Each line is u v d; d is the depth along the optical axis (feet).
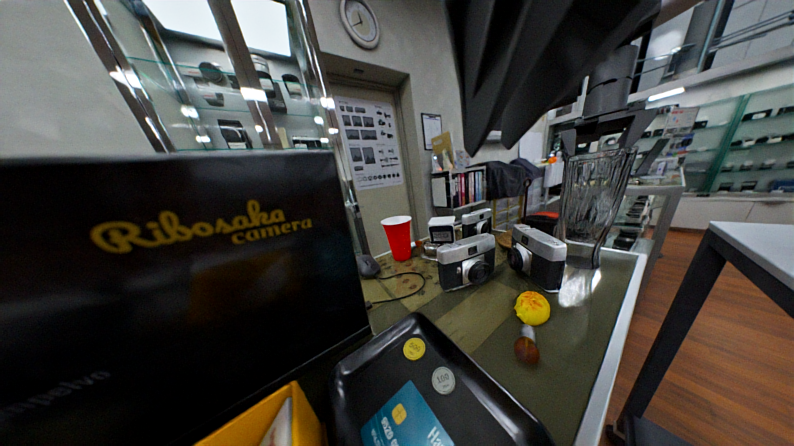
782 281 0.718
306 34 2.164
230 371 0.445
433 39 4.665
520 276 1.002
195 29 2.294
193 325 0.341
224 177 0.264
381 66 4.052
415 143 5.114
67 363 0.265
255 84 1.999
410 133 5.175
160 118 1.742
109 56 1.478
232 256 0.321
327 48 3.412
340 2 3.387
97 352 0.279
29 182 0.182
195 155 0.239
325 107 2.427
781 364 2.623
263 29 2.423
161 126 1.695
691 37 8.559
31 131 2.010
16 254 0.198
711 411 2.268
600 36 0.280
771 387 2.403
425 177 5.435
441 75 5.032
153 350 0.323
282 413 0.342
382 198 5.616
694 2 0.768
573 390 0.478
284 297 0.429
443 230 1.505
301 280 0.433
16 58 1.893
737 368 2.648
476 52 0.306
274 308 0.428
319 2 3.212
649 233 7.171
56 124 2.082
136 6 1.974
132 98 1.576
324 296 0.504
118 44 1.493
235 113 2.851
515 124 0.429
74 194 0.200
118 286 0.256
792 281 0.684
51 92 2.030
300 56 3.006
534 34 0.212
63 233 0.208
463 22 0.306
